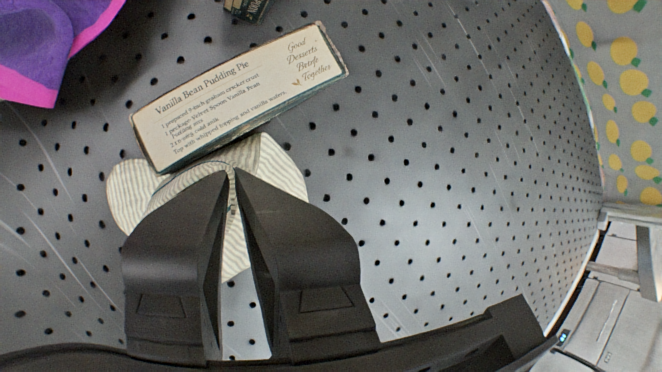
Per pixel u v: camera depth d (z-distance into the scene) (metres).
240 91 0.152
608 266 0.886
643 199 0.424
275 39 0.157
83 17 0.116
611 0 0.312
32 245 0.168
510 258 0.367
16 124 0.160
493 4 0.337
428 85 0.300
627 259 1.778
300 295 0.074
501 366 0.066
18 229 0.165
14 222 0.162
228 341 0.242
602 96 0.414
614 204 0.490
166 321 0.058
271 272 0.078
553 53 0.399
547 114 0.386
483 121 0.331
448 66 0.308
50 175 0.174
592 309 1.713
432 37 0.299
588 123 0.463
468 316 0.345
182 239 0.071
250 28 0.235
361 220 0.281
